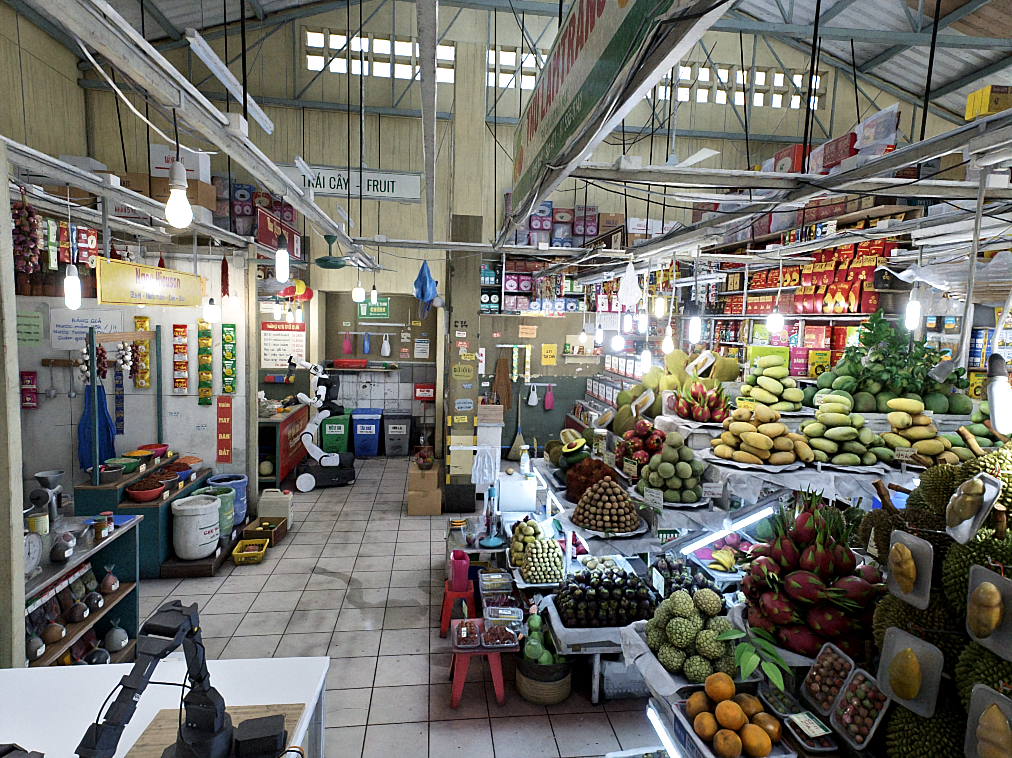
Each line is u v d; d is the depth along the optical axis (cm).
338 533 555.6
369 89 802.2
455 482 620.7
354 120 803.3
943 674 156.1
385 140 810.4
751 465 340.6
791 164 633.1
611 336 874.3
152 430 548.0
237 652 360.9
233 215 777.9
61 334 531.2
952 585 158.9
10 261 235.5
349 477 708.9
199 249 538.7
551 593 357.2
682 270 878.5
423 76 142.3
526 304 825.1
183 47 770.8
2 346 233.2
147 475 482.2
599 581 326.4
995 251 469.3
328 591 440.3
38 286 521.9
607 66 173.1
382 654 361.5
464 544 413.5
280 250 292.2
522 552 380.8
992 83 821.6
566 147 223.8
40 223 362.8
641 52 144.9
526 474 481.7
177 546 460.5
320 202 807.2
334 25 790.0
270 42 782.4
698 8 112.5
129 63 144.0
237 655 357.8
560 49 239.1
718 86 863.6
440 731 297.3
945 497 185.9
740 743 170.2
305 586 447.8
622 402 484.1
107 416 535.5
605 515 327.1
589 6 195.4
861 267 520.7
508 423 866.7
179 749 156.4
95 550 301.7
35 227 258.0
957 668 153.6
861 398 411.3
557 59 244.5
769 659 199.0
